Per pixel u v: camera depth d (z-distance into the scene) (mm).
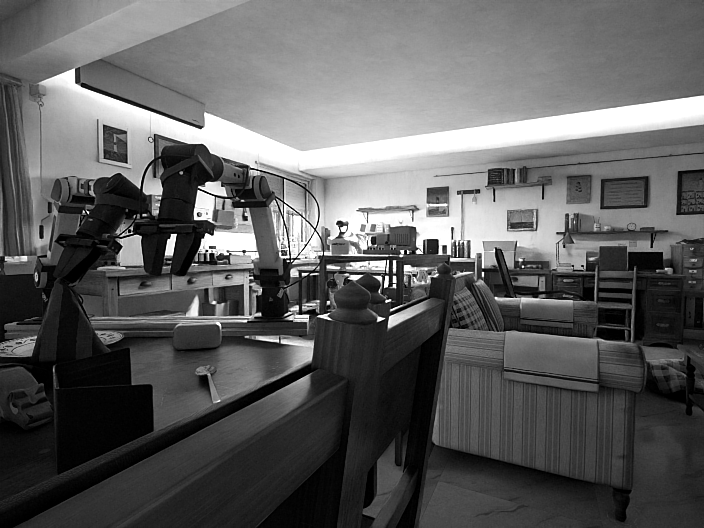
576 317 2500
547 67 2923
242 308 3913
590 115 4033
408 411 640
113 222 780
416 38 2528
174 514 131
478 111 3852
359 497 281
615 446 1379
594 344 1411
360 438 264
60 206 982
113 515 115
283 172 5600
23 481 400
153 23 2027
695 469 1734
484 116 3996
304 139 4846
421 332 512
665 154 4361
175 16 1966
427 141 4844
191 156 677
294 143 5030
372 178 6046
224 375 738
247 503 167
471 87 3285
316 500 257
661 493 1562
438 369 635
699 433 2076
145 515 120
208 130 4212
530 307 2628
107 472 139
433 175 5597
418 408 651
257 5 2191
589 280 4187
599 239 4682
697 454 1862
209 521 147
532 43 2585
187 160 671
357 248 3736
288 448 190
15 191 2619
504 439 1552
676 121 3711
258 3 2173
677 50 2669
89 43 2226
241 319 1139
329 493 252
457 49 2665
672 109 3722
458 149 4671
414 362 623
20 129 2638
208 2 1854
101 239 742
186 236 653
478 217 5327
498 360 1529
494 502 1503
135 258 2952
